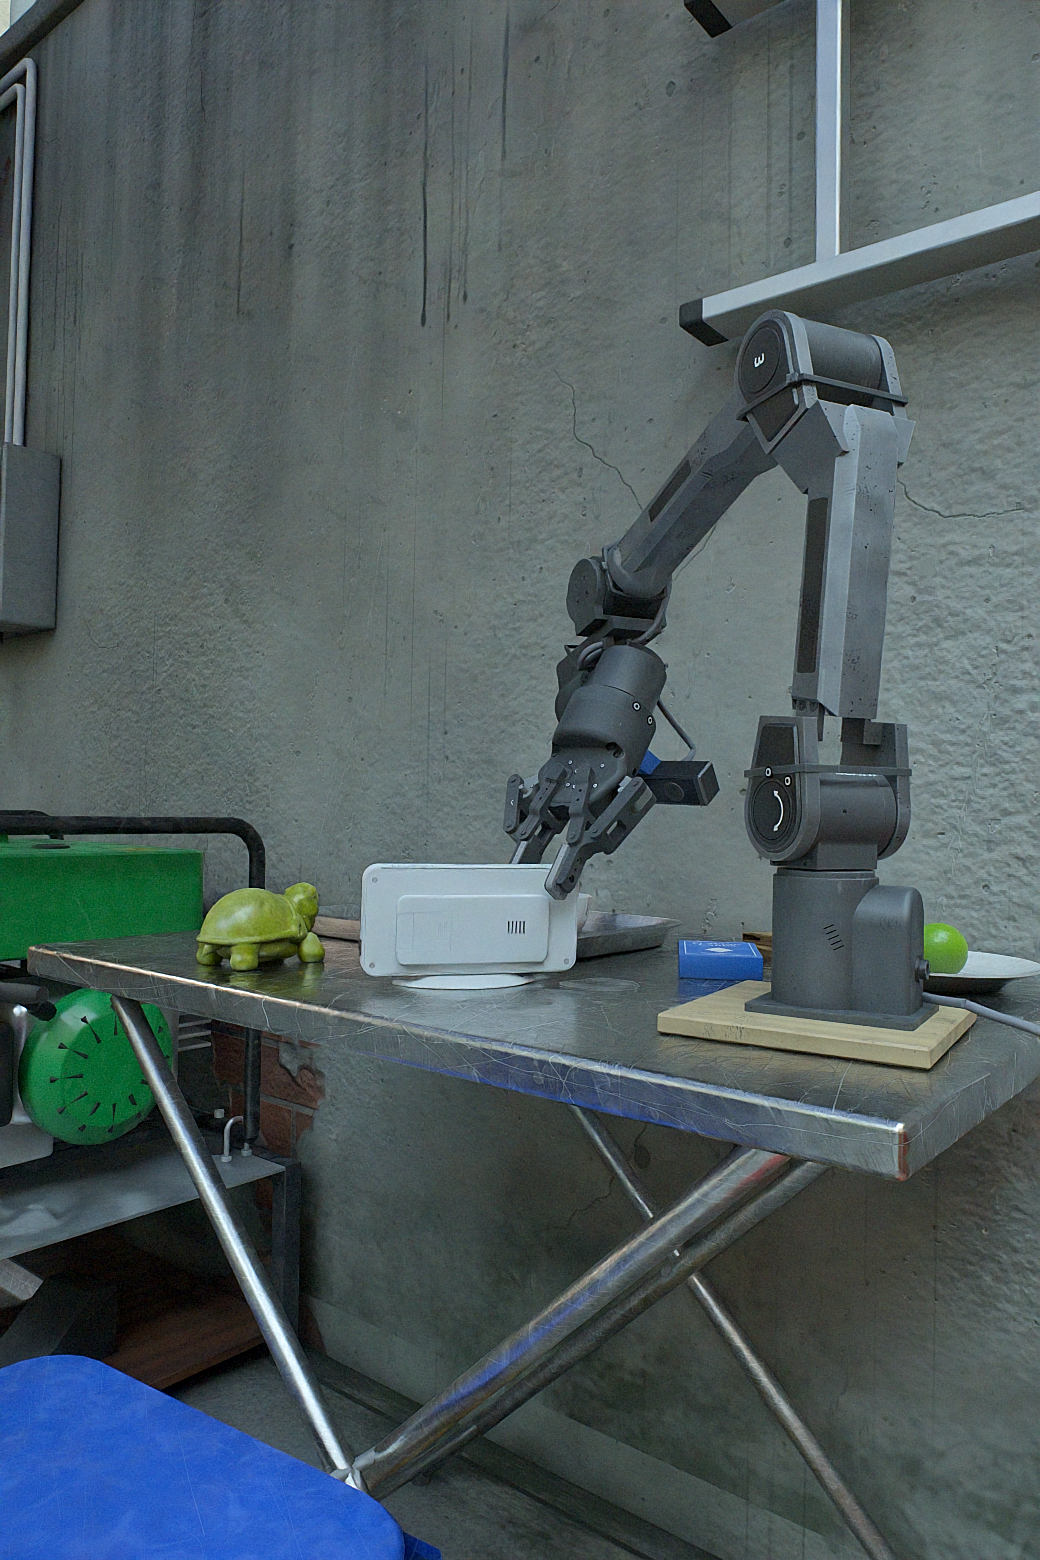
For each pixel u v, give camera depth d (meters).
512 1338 0.675
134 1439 0.714
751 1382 1.141
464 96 1.466
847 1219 1.080
